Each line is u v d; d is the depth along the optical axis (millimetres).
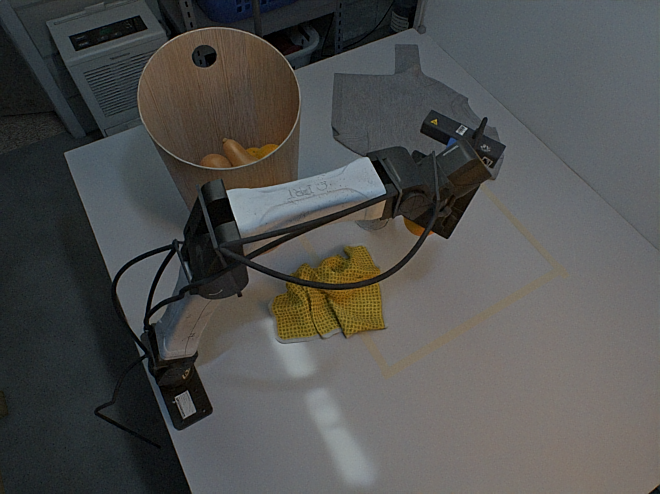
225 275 556
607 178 1059
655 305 955
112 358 1669
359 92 1262
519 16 1083
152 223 1041
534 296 961
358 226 1044
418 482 783
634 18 864
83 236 1927
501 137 1187
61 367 1650
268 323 924
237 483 779
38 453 1507
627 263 1004
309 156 1147
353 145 1149
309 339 904
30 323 1732
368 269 956
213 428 823
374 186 558
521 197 1091
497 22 1146
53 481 1467
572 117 1072
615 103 966
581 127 1062
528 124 1197
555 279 982
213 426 824
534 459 804
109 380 1629
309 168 1127
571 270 994
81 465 1491
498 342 910
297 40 2227
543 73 1091
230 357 888
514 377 876
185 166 732
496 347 905
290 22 1855
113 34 1675
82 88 1706
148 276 973
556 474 792
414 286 970
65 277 1830
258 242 549
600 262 1005
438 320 932
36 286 1809
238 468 791
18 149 2163
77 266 1856
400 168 575
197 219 560
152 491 1456
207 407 831
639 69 895
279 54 800
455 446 813
